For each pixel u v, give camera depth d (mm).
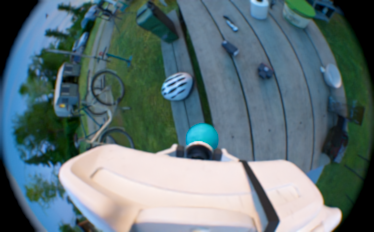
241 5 282
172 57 823
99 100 1356
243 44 325
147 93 1579
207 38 389
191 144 134
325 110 178
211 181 59
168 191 52
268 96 309
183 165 76
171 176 63
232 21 325
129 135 1799
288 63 250
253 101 337
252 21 283
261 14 229
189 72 764
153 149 1605
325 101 175
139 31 1673
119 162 67
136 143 1788
